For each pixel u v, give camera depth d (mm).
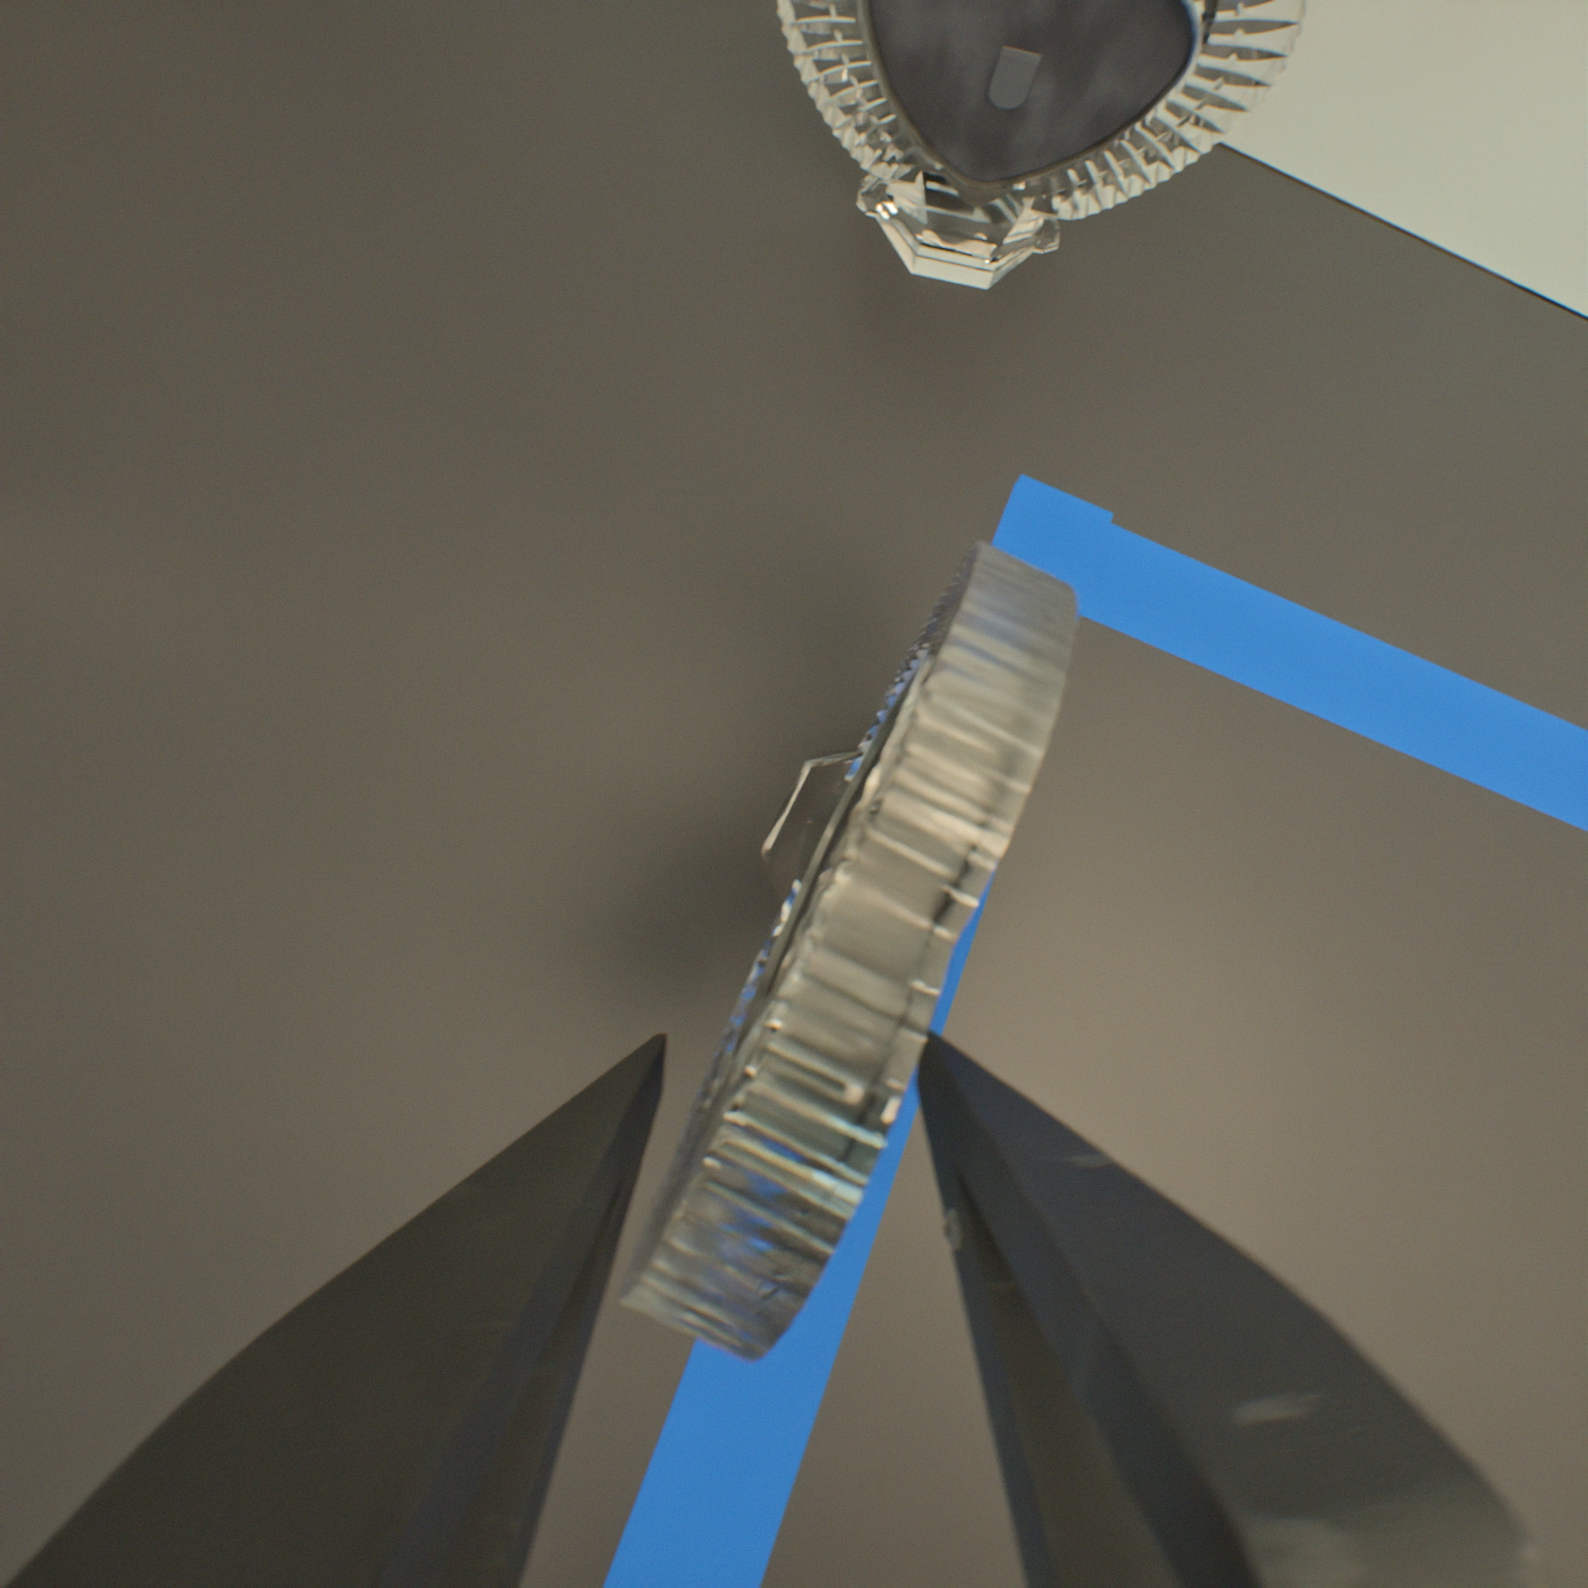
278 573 210
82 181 227
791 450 242
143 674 199
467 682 211
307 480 217
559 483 228
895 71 203
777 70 276
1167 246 285
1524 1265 219
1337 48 255
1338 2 243
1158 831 232
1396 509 273
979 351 261
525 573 221
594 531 226
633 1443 178
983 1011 212
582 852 206
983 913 218
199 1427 50
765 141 268
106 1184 174
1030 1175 83
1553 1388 213
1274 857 236
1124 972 221
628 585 224
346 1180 181
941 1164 105
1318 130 282
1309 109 276
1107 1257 71
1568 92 242
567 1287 75
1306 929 232
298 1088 184
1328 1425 56
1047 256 275
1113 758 235
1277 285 289
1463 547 274
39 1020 179
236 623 206
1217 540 259
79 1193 173
